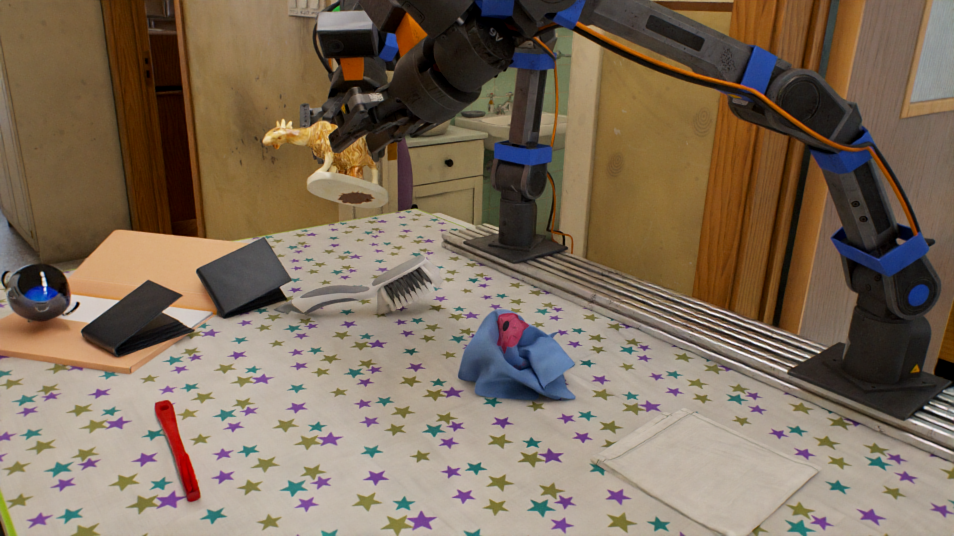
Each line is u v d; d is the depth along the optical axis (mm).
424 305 1159
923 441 809
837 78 1242
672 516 693
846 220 818
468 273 1303
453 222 1615
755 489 729
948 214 1725
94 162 3855
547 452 787
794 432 839
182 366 944
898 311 823
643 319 1081
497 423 838
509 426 833
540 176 1288
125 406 849
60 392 874
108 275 1159
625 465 760
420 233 1521
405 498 707
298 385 907
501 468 757
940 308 1888
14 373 914
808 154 1619
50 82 3623
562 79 4101
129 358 940
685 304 1123
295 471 742
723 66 697
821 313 1432
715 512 694
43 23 3535
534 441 806
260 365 953
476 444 797
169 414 814
